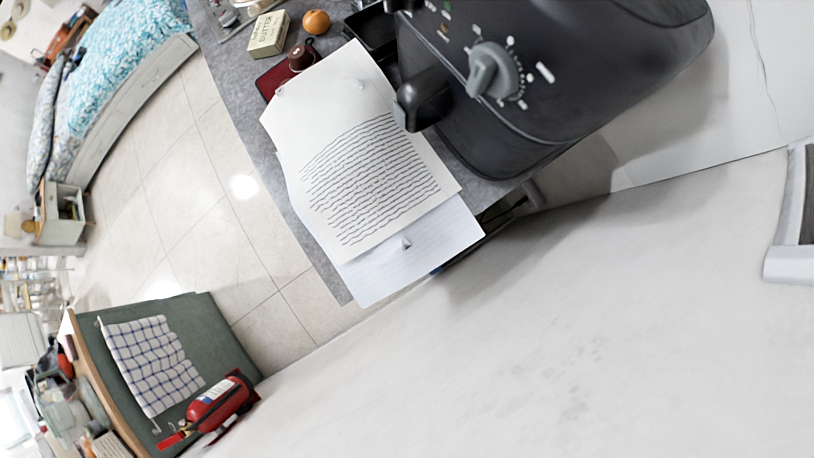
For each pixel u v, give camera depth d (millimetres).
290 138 375
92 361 408
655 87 111
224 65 399
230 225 1246
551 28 104
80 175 1108
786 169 86
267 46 366
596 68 107
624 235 320
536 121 183
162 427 523
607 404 131
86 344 419
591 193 594
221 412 591
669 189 308
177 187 1259
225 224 1246
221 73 398
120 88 982
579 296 283
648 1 78
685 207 238
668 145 300
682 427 72
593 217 477
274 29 364
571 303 283
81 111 793
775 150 110
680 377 99
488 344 332
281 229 1241
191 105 1277
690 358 103
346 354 763
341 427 330
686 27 81
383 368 480
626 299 211
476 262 856
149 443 432
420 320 645
